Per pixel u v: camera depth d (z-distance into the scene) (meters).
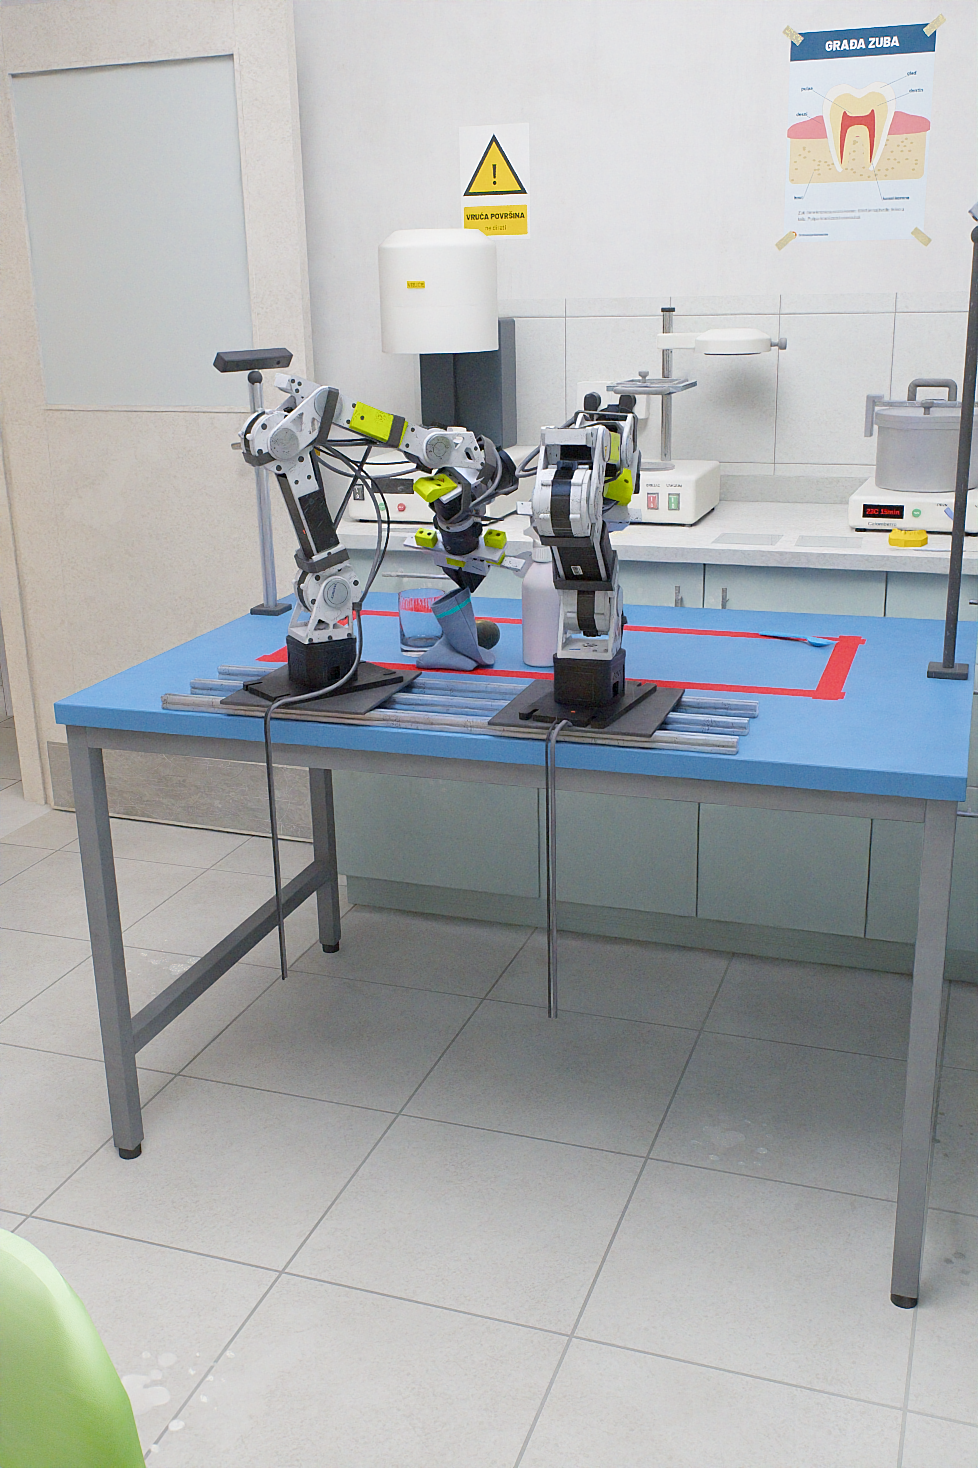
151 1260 2.200
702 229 3.250
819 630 2.551
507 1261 2.179
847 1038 2.789
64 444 3.724
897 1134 2.477
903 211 3.103
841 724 2.021
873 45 3.030
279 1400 1.918
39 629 3.926
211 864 3.695
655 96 3.201
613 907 3.213
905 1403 1.890
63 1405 0.820
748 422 3.336
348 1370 1.968
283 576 3.601
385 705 2.142
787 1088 2.623
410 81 3.368
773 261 3.220
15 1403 0.859
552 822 1.932
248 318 3.451
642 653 2.423
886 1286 2.107
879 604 2.768
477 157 3.367
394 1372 1.963
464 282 3.040
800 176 3.150
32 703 4.057
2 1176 2.416
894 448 2.952
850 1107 2.560
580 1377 1.947
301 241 3.343
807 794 1.884
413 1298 2.105
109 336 3.603
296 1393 1.930
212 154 3.364
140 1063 2.757
